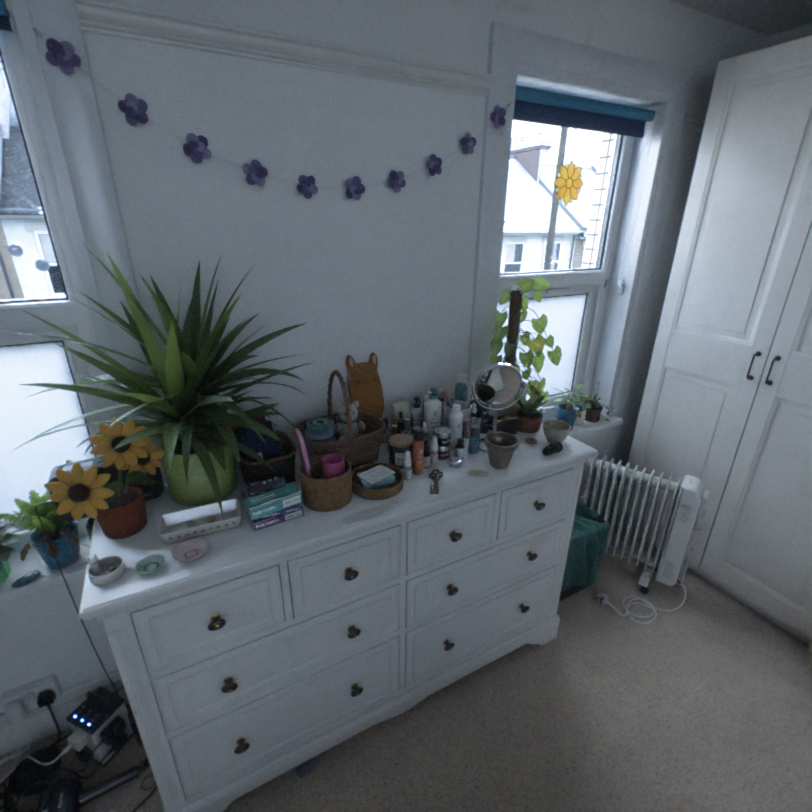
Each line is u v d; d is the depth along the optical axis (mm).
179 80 1185
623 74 1823
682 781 1499
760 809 1429
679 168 2189
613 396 2545
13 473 1455
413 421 1766
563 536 1784
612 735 1633
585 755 1571
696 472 2248
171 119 1205
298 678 1356
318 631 1329
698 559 2311
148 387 1189
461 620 1650
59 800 1368
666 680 1831
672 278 2180
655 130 2068
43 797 1446
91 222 1183
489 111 1604
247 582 1153
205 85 1214
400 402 1749
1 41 1101
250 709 1306
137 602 1006
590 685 1809
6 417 1396
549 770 1527
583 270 2314
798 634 2018
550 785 1486
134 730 1577
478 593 1644
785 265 1782
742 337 1967
